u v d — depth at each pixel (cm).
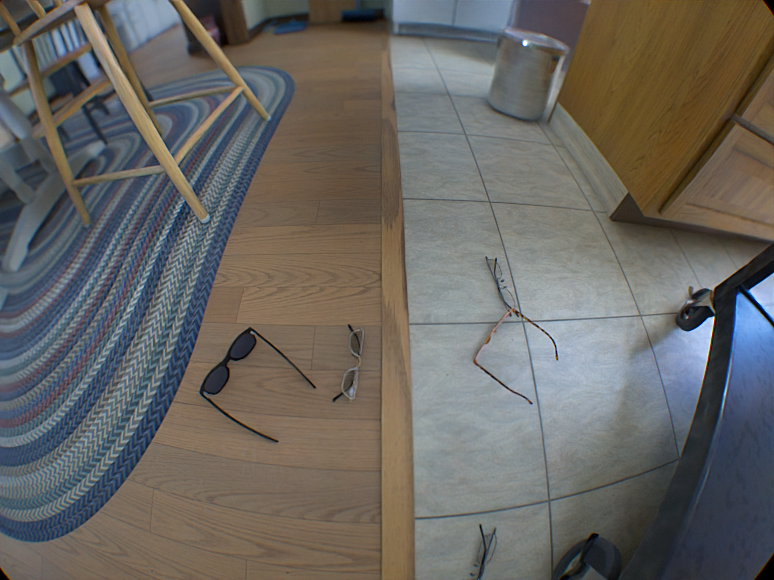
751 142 30.0
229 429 42.9
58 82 171.6
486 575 30.9
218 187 73.6
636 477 36.3
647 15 38.3
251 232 65.1
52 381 43.3
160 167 55.1
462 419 44.4
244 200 71.0
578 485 37.2
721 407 23.7
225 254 61.8
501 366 49.0
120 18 204.1
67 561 24.6
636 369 47.1
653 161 50.2
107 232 66.8
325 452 41.8
